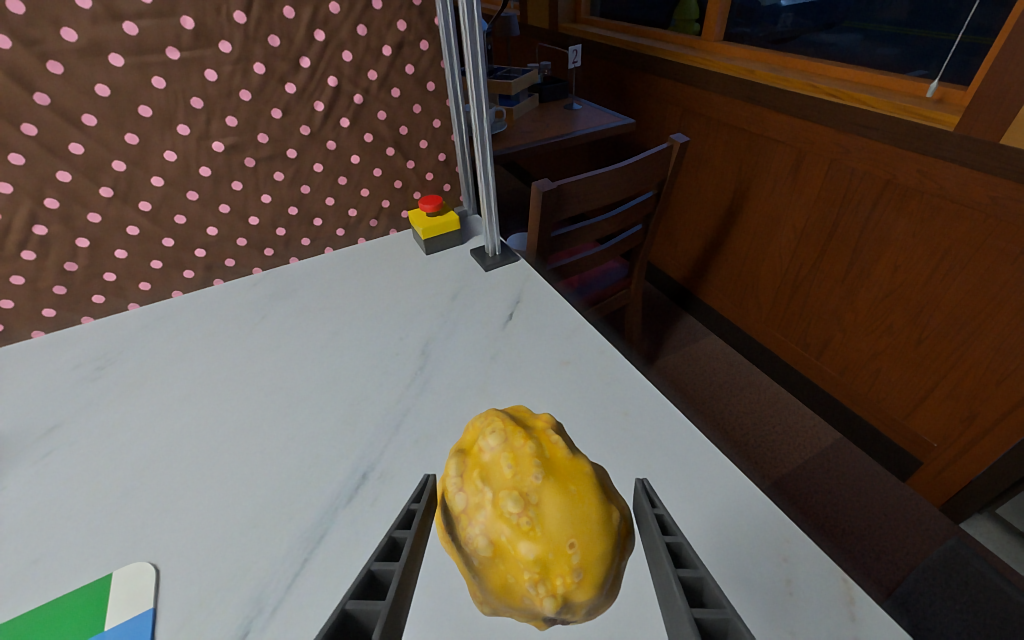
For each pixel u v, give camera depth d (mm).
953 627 945
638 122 1654
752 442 1308
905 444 1160
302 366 562
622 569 143
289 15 567
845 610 343
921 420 1105
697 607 116
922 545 1078
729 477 428
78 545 402
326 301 662
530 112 1372
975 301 933
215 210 646
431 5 638
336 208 730
